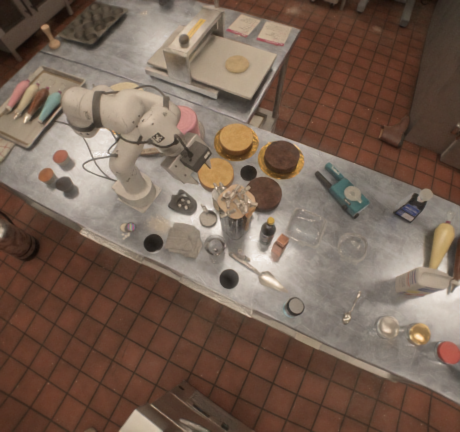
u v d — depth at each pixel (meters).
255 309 1.073
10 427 1.655
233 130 1.342
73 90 0.745
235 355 1.820
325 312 1.069
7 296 1.943
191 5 1.781
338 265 1.137
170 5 1.784
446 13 2.639
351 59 2.860
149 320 1.900
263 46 1.624
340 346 1.023
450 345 0.942
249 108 1.446
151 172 1.300
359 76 2.767
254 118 2.277
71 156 1.333
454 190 2.285
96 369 1.777
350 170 1.307
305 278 1.117
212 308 1.930
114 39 1.655
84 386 1.734
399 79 2.764
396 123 2.545
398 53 2.919
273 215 1.219
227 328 1.882
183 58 1.317
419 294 1.045
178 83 1.477
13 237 1.800
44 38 3.021
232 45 1.537
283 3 3.226
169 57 1.349
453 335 1.029
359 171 1.305
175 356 1.816
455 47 1.976
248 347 1.839
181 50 1.327
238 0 3.243
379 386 1.741
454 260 1.124
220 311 1.923
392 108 2.613
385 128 2.413
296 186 1.274
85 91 0.750
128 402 1.706
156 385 1.749
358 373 1.775
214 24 1.500
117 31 1.685
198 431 1.012
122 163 0.999
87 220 1.208
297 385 1.752
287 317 1.061
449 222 1.151
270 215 1.219
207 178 1.245
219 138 1.327
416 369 0.986
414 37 3.038
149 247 1.145
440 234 1.124
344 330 1.044
